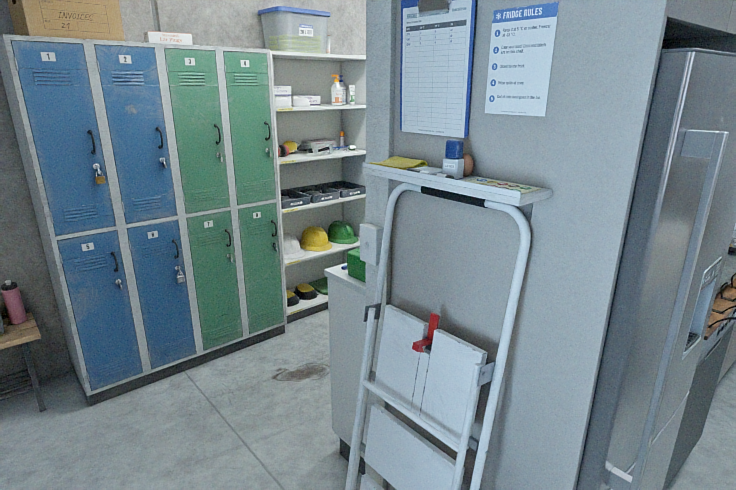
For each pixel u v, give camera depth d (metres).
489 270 1.143
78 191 2.158
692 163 0.893
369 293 1.505
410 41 1.161
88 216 2.211
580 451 1.059
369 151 1.357
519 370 1.139
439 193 1.176
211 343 2.817
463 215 1.167
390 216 1.325
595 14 0.840
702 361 1.661
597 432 1.040
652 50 0.785
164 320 2.587
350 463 1.455
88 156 2.149
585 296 0.969
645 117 0.820
